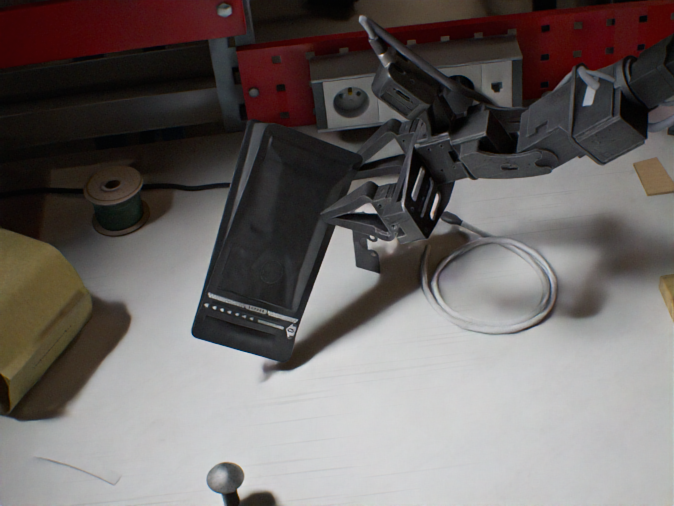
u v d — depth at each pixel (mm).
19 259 1078
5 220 1295
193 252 1225
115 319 1161
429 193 997
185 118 1368
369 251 1160
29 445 1049
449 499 966
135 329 1148
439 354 1088
